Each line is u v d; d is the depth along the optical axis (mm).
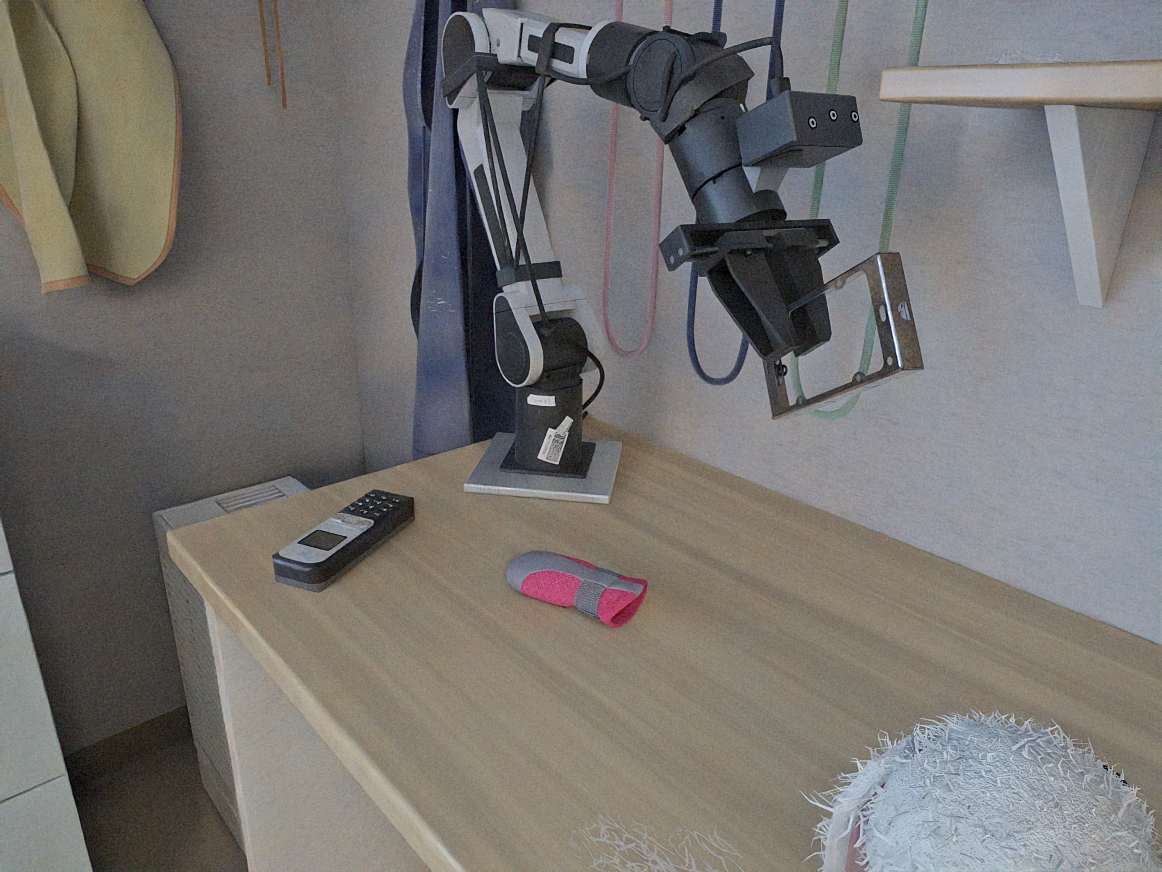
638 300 911
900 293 467
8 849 834
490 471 827
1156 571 589
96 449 1216
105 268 1122
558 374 789
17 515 1171
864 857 322
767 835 427
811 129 499
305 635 578
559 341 783
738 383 833
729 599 635
